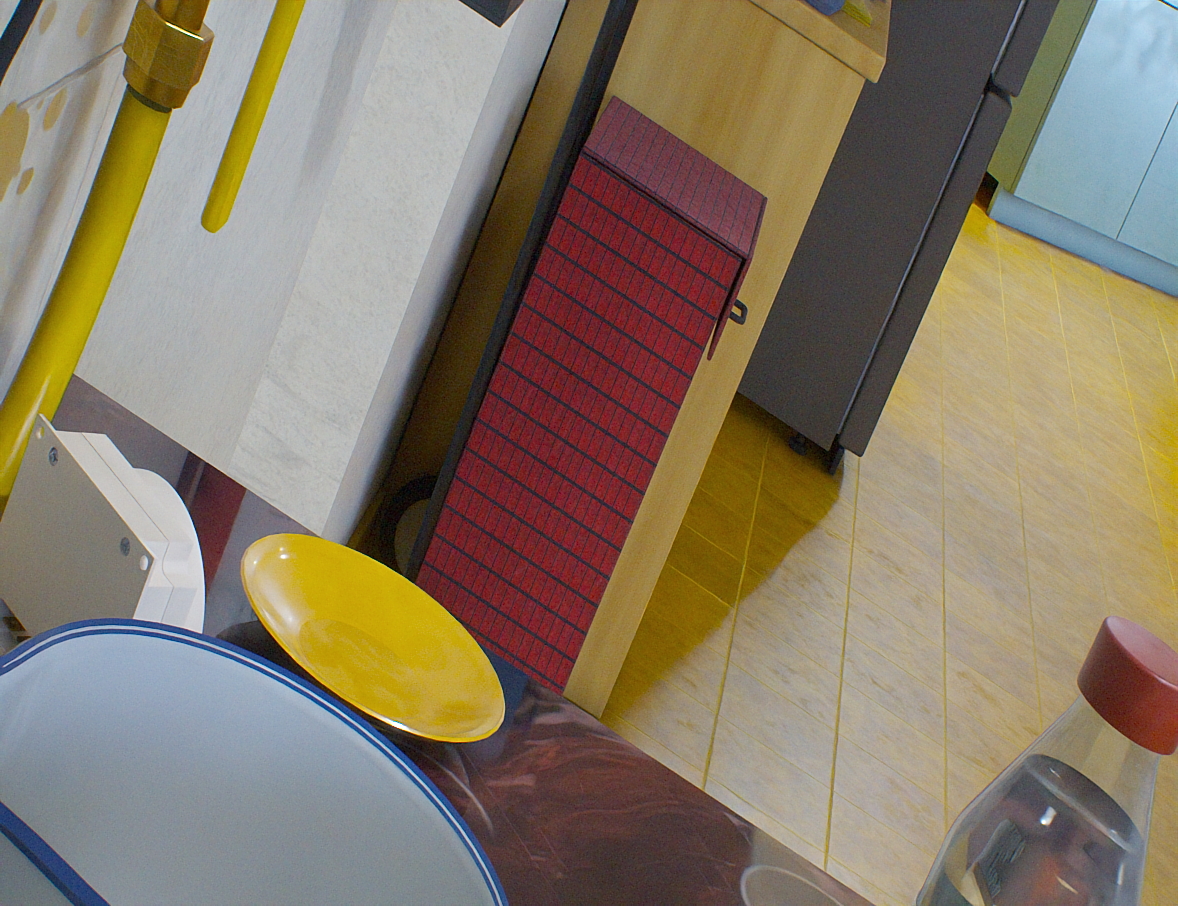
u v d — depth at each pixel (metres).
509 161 3.490
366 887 0.635
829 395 5.045
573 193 3.119
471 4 1.559
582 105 3.086
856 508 5.033
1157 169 8.309
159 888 0.644
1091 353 7.292
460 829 0.620
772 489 4.853
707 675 3.980
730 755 3.788
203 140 1.303
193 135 1.272
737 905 1.105
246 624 1.070
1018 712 4.598
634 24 3.428
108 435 1.142
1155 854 4.399
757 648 4.178
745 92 3.428
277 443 2.927
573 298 3.146
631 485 3.188
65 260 0.986
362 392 2.901
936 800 4.071
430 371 3.567
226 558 1.108
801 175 3.442
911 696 4.377
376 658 1.096
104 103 1.036
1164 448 6.839
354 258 2.869
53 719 0.602
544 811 1.079
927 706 4.380
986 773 4.279
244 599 1.087
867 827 3.845
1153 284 8.624
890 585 4.776
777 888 1.138
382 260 2.865
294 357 2.902
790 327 5.027
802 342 5.030
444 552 3.238
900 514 5.153
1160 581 5.783
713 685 3.961
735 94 3.431
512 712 1.137
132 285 1.270
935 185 4.931
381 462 3.437
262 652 1.058
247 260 1.601
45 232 1.023
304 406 2.913
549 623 3.240
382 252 2.863
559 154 3.103
